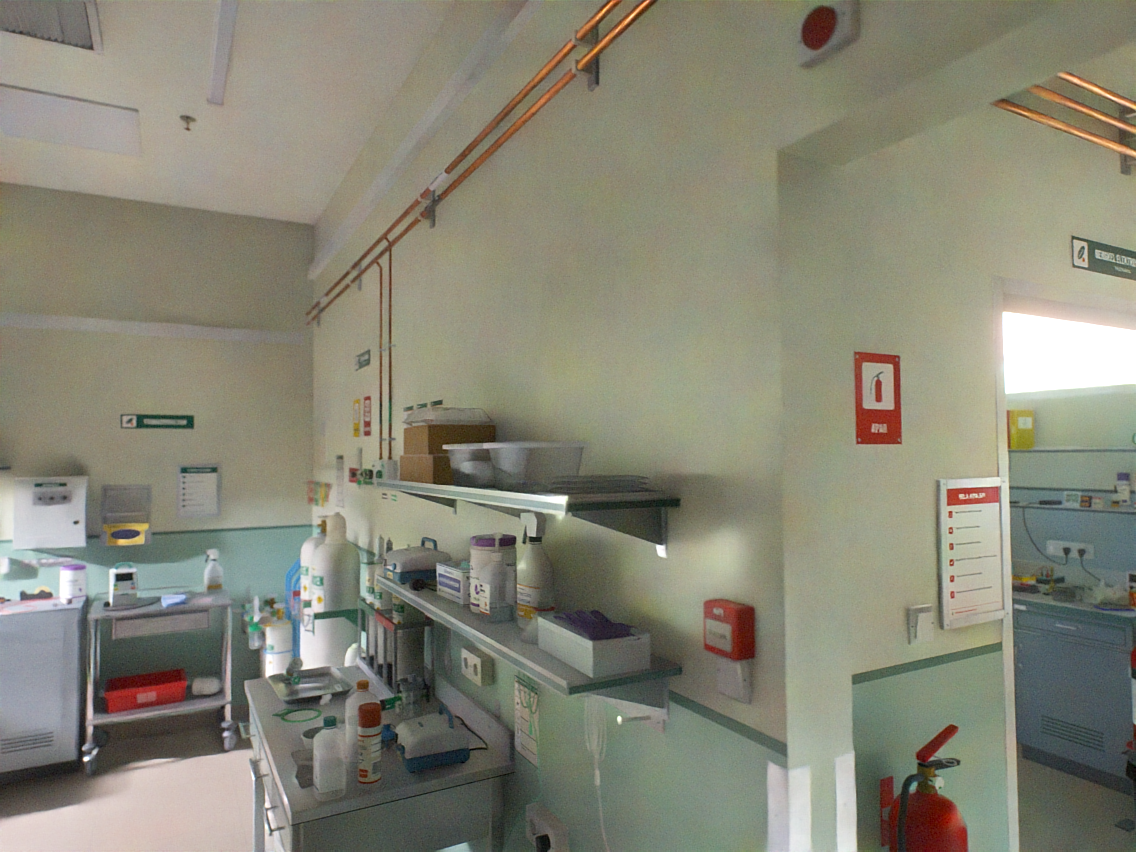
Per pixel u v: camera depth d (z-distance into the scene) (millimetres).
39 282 4317
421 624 2585
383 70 3052
